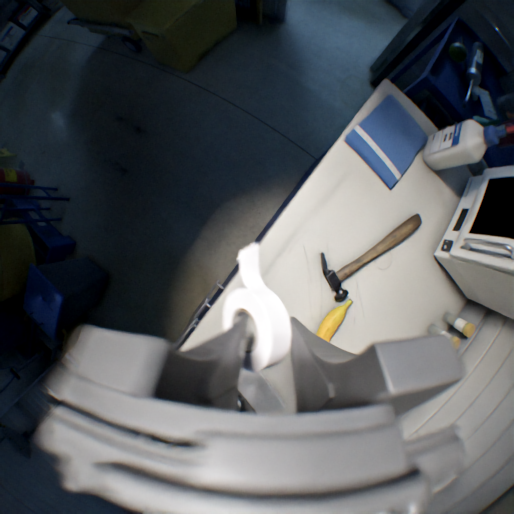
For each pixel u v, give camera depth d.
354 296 0.447
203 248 1.345
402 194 0.405
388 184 0.397
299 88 1.145
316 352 0.077
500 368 0.264
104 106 1.168
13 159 1.221
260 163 1.247
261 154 1.237
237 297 0.153
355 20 0.978
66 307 0.972
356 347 0.470
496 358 0.289
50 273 0.942
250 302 0.140
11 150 1.203
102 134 1.211
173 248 1.349
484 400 0.257
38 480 0.544
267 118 1.192
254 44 1.079
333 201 0.413
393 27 0.957
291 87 1.145
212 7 0.729
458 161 0.295
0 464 0.404
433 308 0.451
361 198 0.410
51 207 1.308
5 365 1.037
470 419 0.259
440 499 0.167
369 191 0.407
